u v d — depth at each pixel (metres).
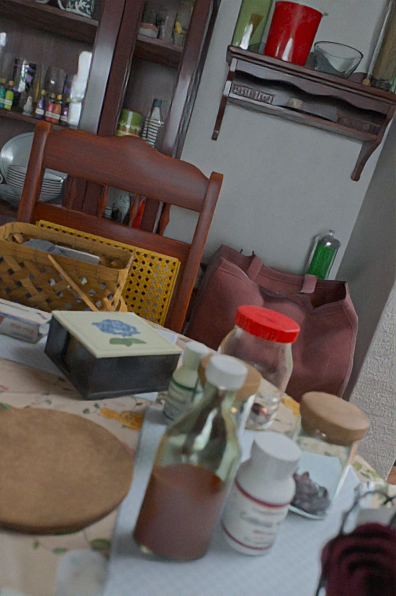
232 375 0.418
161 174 1.104
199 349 0.664
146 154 1.096
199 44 1.414
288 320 0.765
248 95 1.807
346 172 1.871
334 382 1.205
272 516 0.485
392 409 1.501
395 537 0.301
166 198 1.115
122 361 0.701
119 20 1.405
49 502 0.476
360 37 1.753
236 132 1.850
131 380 0.724
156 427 0.671
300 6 1.570
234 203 1.916
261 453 0.481
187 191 1.111
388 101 1.628
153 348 0.739
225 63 1.792
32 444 0.551
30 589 0.399
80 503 0.485
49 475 0.511
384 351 1.455
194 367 0.667
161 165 1.101
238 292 1.176
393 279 1.417
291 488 0.493
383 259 1.531
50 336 0.774
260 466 0.482
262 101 1.810
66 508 0.474
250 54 1.598
